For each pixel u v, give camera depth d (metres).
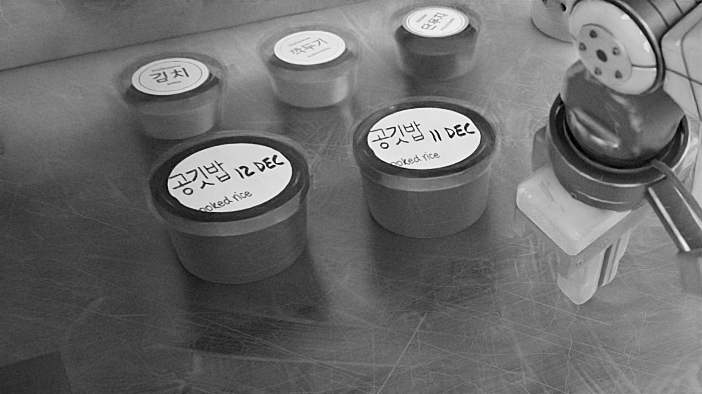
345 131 0.806
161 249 0.690
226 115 0.814
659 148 0.429
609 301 0.675
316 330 0.641
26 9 0.830
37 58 0.854
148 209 0.721
